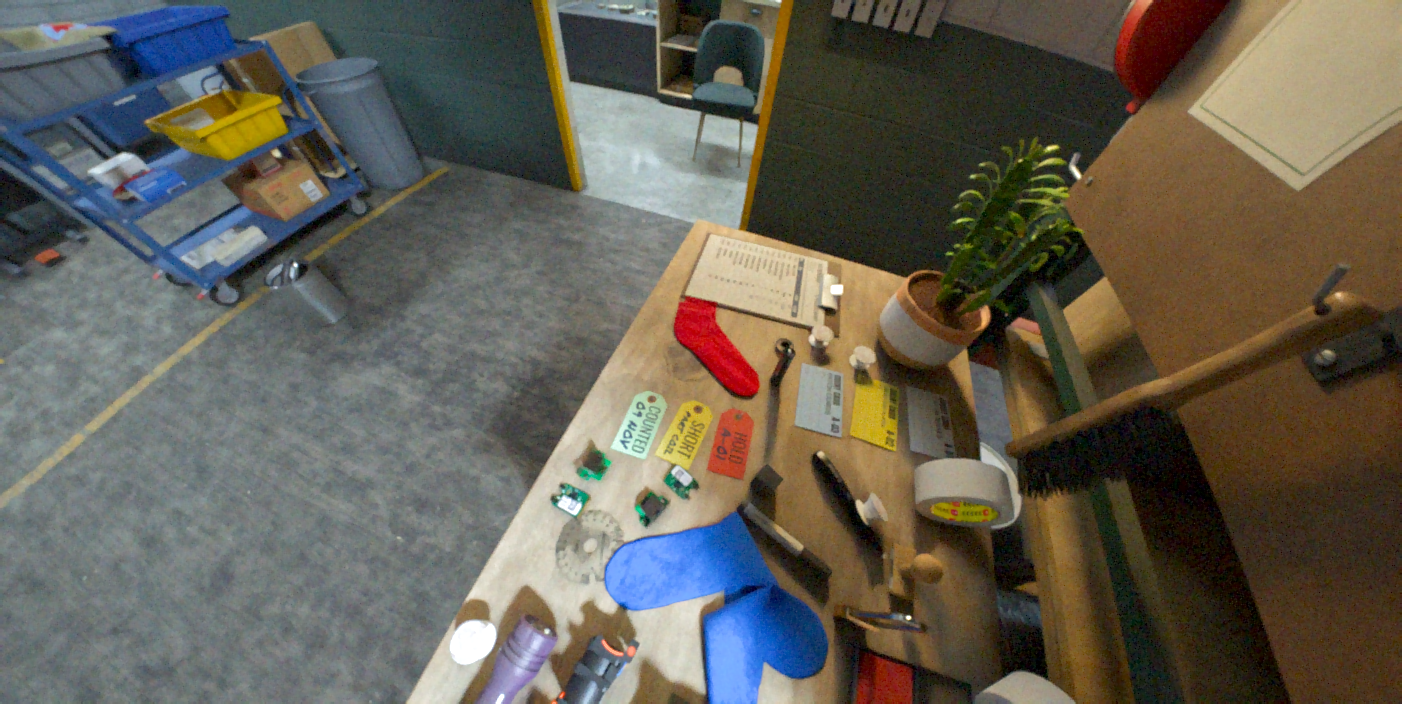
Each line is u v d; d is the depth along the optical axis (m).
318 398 1.404
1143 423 0.303
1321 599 0.182
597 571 0.406
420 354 1.570
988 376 1.775
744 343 0.624
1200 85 0.349
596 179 2.540
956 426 0.562
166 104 1.993
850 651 0.381
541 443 1.384
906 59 1.339
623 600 0.392
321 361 1.505
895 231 1.919
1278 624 0.198
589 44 3.338
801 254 0.782
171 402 1.324
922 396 0.589
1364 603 0.165
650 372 0.573
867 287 0.741
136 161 1.337
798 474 0.496
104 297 1.607
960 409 0.582
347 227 2.046
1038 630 0.734
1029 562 1.043
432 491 1.244
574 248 2.072
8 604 0.878
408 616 1.027
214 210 2.078
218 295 1.570
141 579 0.974
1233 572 0.470
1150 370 0.492
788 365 0.527
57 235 1.866
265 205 1.715
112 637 0.879
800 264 0.758
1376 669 0.155
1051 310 0.561
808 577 0.422
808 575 0.423
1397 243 0.185
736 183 2.665
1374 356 0.184
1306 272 0.232
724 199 2.516
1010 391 0.669
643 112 3.332
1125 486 0.385
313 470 1.240
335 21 1.907
